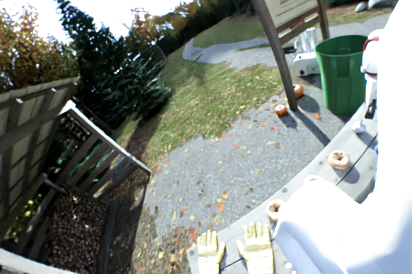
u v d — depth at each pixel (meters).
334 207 0.115
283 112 1.794
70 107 1.703
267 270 0.337
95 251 1.810
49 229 1.408
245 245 0.441
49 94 1.177
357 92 1.003
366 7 2.368
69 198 2.093
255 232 0.458
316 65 1.874
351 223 0.084
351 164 0.408
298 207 0.143
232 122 2.427
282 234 0.190
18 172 1.224
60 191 2.203
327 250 0.095
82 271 1.369
